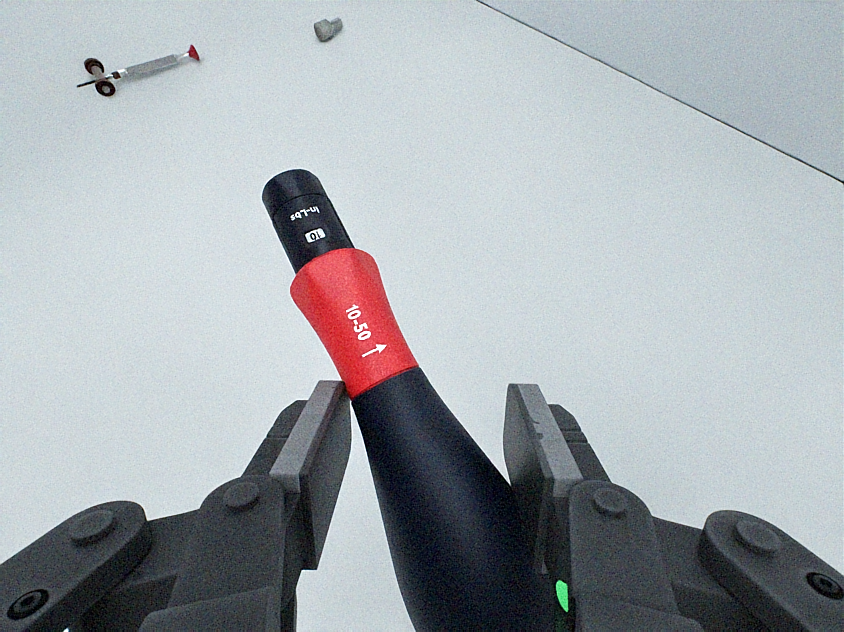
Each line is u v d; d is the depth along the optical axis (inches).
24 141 16.31
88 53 18.84
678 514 11.83
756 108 18.46
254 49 19.73
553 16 21.02
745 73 17.86
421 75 19.70
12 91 17.47
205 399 12.38
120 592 2.23
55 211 14.97
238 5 21.20
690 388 13.56
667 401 13.31
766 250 16.34
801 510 12.10
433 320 14.03
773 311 15.10
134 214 15.14
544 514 2.96
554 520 2.84
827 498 12.30
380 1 22.20
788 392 13.72
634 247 15.98
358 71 19.52
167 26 20.07
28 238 14.41
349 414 4.32
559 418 3.82
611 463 12.33
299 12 21.28
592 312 14.58
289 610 2.71
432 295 14.46
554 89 19.89
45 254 14.17
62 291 13.61
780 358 14.26
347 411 4.21
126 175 15.90
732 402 13.44
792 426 13.21
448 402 12.82
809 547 11.67
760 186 17.90
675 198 17.26
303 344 13.35
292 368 12.98
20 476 11.17
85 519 2.33
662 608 1.97
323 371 13.00
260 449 3.33
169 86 18.23
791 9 15.71
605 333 14.25
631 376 13.61
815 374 14.08
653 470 12.32
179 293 13.86
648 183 17.54
